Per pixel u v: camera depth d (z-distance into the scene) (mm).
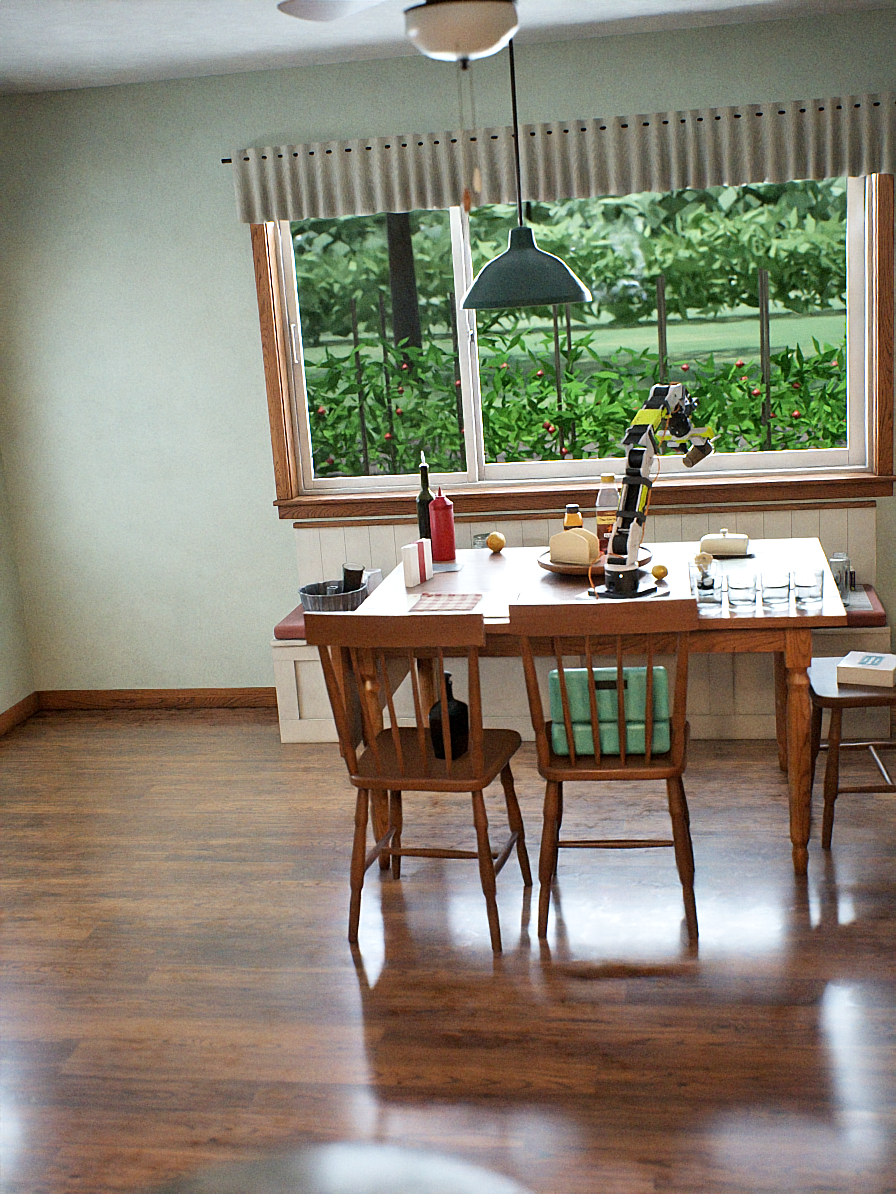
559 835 4330
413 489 5594
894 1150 2741
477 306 4004
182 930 3879
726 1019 3243
